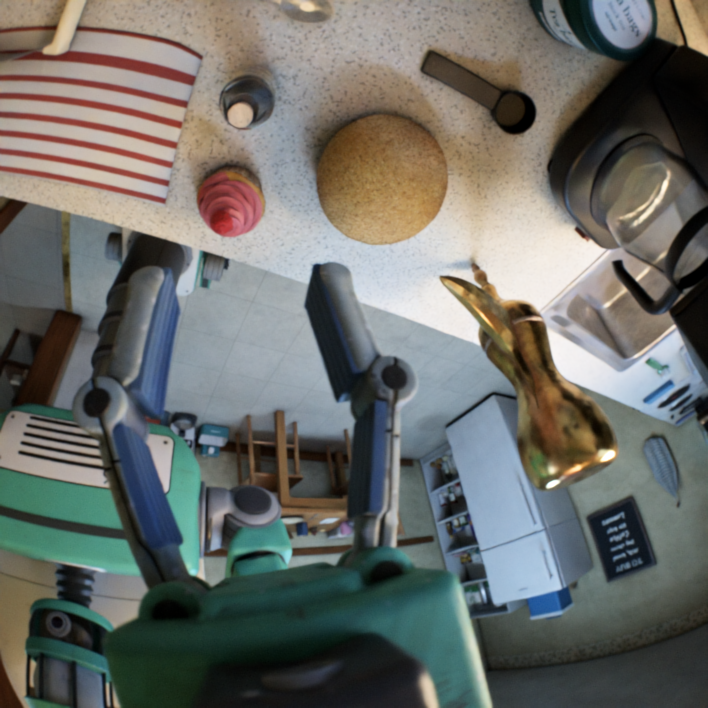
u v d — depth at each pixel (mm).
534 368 304
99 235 1149
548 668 1986
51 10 115
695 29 150
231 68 217
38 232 1041
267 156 286
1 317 1289
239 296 1561
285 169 300
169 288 96
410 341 2043
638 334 748
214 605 50
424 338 2041
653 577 1661
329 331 105
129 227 308
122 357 78
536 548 2034
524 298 501
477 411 2827
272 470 2809
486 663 2527
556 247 425
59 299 1327
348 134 251
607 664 1521
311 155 293
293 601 54
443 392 2617
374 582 66
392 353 2109
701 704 408
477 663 51
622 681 1151
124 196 278
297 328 1801
